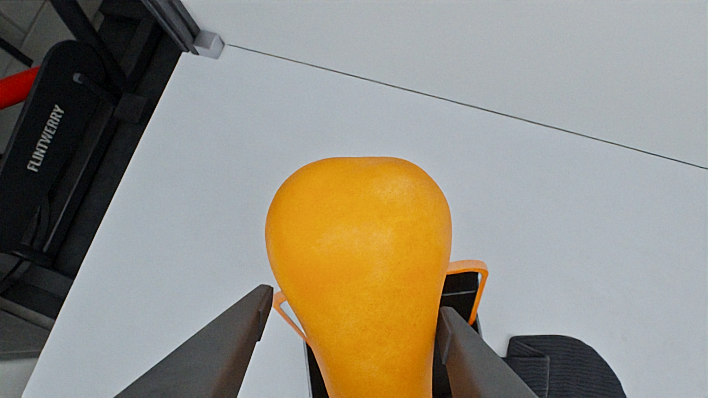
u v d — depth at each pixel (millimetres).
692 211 514
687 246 505
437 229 142
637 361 480
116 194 604
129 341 550
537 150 554
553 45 419
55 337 562
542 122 557
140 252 579
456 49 477
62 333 562
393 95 595
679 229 510
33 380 551
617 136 528
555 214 531
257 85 623
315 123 598
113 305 564
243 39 617
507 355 488
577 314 500
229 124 612
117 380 539
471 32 443
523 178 547
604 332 492
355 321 136
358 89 603
